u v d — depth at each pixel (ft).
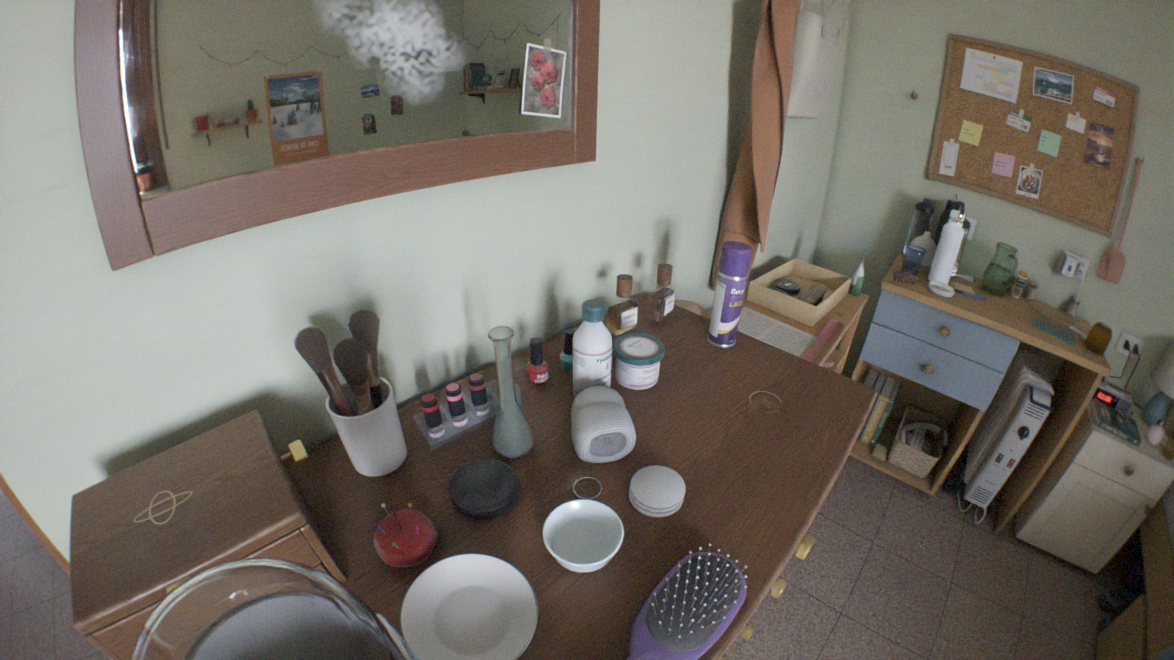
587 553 1.165
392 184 1.389
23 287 0.581
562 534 1.222
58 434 0.718
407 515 1.141
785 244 4.693
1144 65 1.945
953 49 3.617
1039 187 3.403
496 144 1.636
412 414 1.690
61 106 0.558
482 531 1.226
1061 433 2.981
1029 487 3.249
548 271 2.183
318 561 0.918
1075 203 3.123
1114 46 2.175
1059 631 2.226
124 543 0.613
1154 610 1.215
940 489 4.370
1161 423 2.137
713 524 1.272
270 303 1.254
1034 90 3.099
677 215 2.866
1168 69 1.688
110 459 0.886
